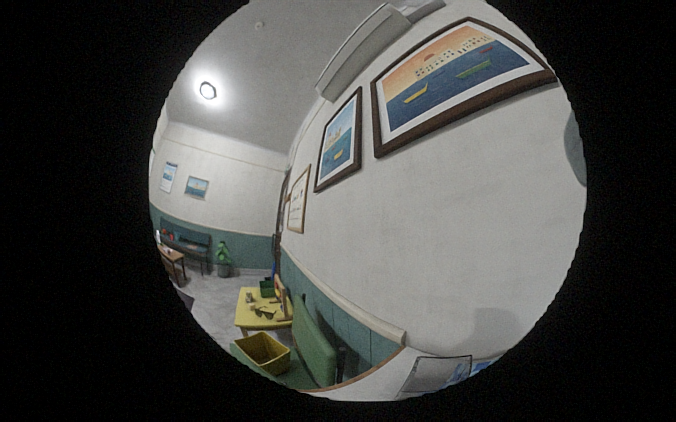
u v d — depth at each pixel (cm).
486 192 16.4
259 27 49.6
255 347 16.6
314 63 116.5
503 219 13.6
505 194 14.0
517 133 12.9
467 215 18.1
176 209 93.9
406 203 28.0
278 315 54.4
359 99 54.9
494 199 15.3
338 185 53.4
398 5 53.4
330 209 54.4
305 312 33.9
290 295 87.7
